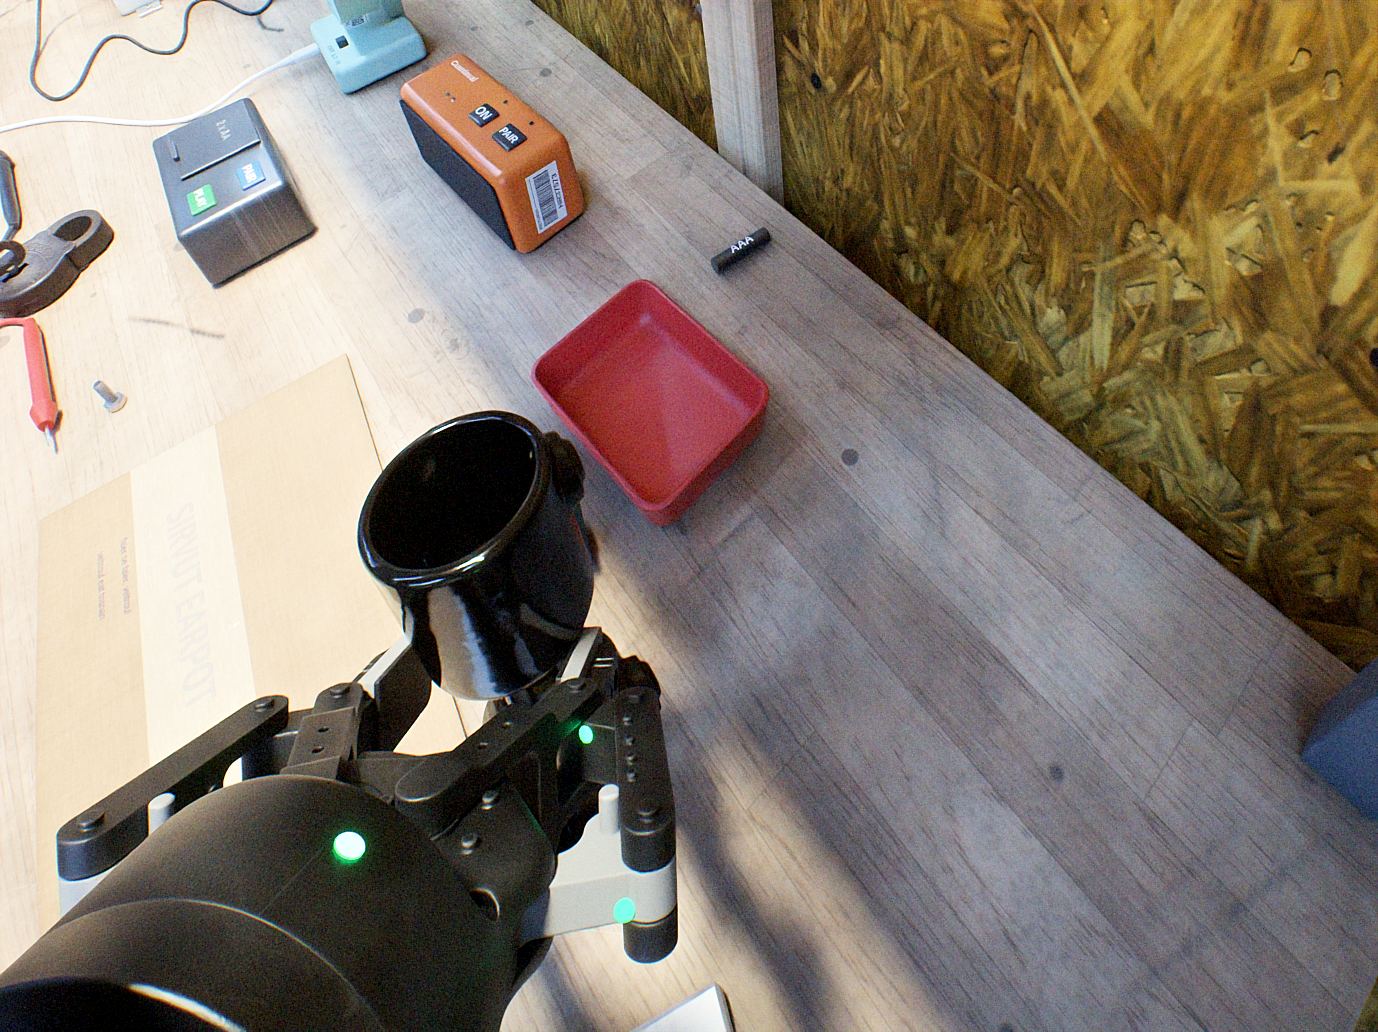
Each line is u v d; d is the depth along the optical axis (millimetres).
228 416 482
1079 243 416
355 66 685
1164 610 369
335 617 392
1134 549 389
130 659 384
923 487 419
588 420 458
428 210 591
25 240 603
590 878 160
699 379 471
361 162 635
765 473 432
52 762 355
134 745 358
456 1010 124
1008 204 445
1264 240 333
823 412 454
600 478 437
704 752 346
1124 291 407
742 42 551
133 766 353
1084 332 444
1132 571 382
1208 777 324
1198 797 320
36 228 612
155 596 405
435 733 354
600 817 174
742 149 625
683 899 312
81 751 358
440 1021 120
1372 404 327
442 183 610
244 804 130
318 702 214
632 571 401
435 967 123
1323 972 282
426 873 133
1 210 630
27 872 331
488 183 513
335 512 429
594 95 669
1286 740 331
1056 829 317
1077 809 321
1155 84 340
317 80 717
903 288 568
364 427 464
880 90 488
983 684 355
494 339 506
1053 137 398
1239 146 323
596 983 297
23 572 423
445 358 499
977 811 324
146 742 359
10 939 314
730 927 305
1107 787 325
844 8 479
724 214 565
